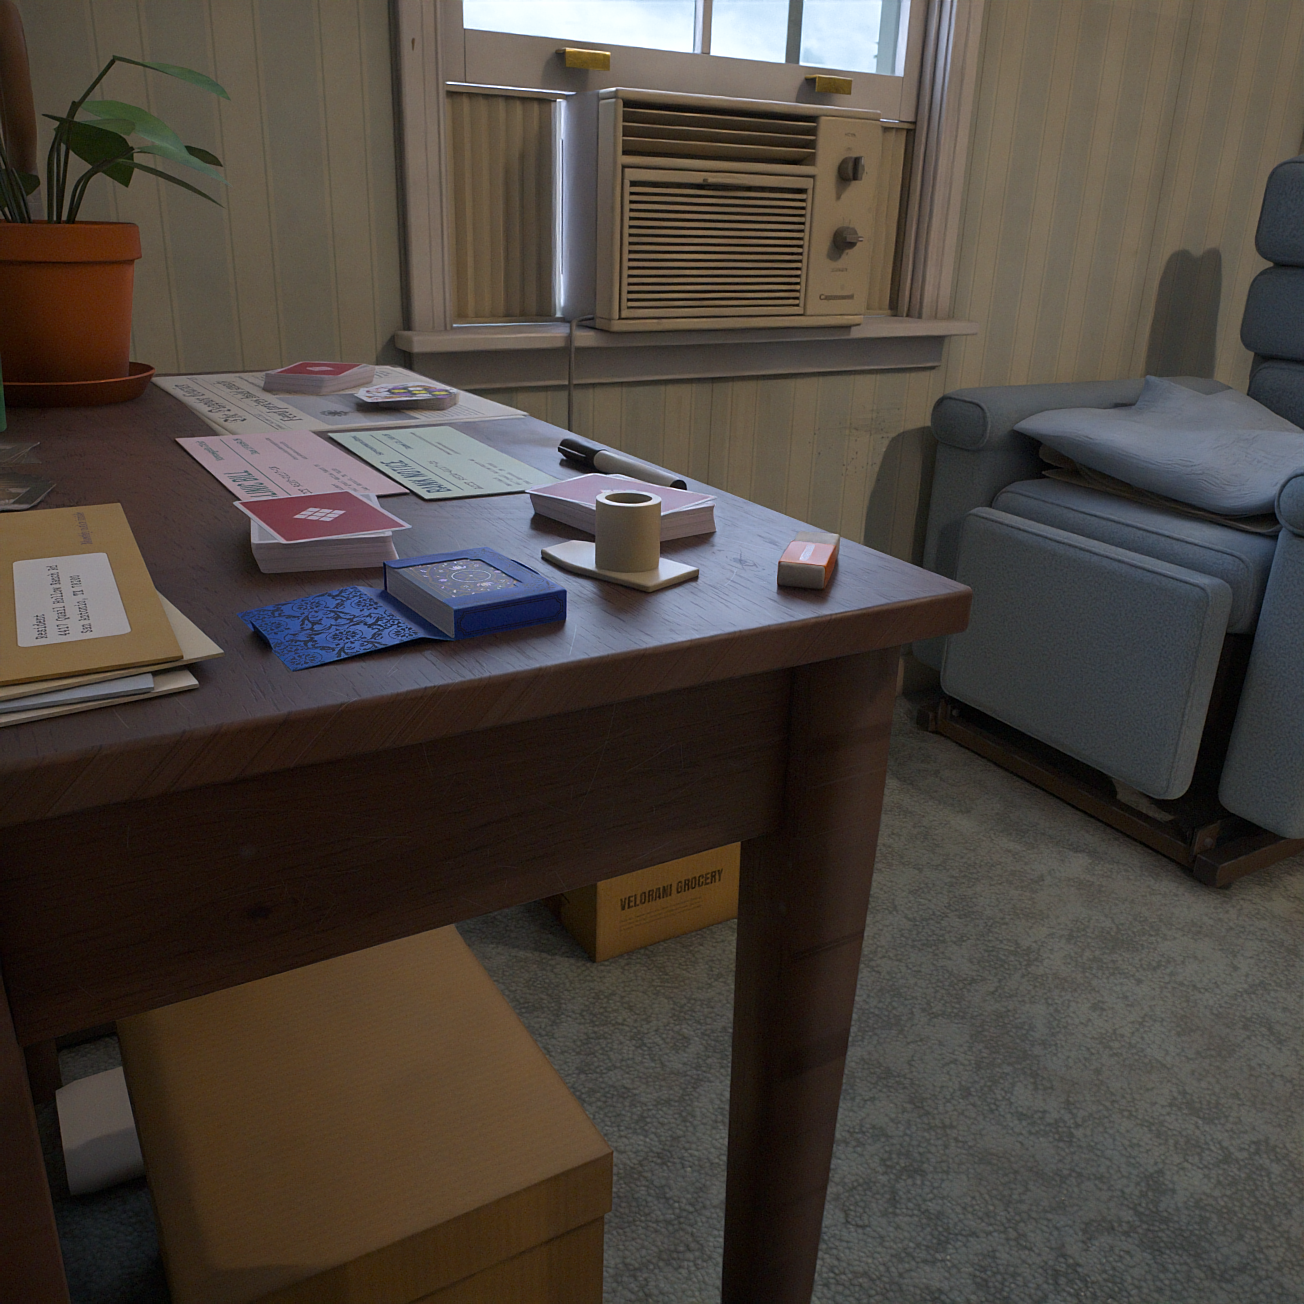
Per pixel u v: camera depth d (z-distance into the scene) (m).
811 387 1.983
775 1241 0.685
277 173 1.448
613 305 1.635
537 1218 0.820
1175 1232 1.112
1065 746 1.825
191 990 0.448
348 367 1.068
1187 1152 1.209
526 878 0.514
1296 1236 1.112
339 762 0.448
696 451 1.907
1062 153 2.097
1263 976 1.498
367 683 0.415
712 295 1.712
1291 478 1.501
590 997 1.417
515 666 0.435
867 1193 1.146
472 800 0.486
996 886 1.682
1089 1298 1.041
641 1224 1.103
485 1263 0.808
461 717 0.423
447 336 1.554
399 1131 0.849
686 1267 1.059
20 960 0.410
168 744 0.371
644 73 1.691
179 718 0.382
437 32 1.479
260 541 0.526
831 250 1.791
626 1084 1.279
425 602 0.477
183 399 0.969
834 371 1.997
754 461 1.974
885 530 2.183
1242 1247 1.098
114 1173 1.109
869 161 1.773
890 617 0.520
